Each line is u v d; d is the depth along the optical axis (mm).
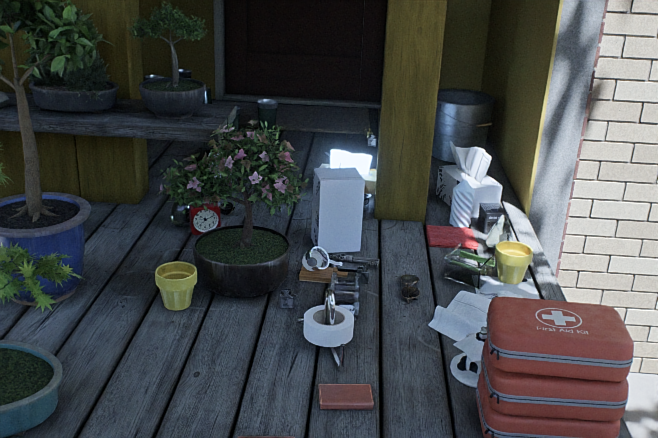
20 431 1384
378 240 2479
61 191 2488
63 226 1759
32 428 1425
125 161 2419
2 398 1378
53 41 1625
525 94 2675
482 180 2524
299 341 1747
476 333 1655
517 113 2794
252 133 1826
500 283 2061
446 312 1833
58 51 1565
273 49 3745
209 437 1423
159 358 1658
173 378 1592
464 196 2367
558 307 1453
